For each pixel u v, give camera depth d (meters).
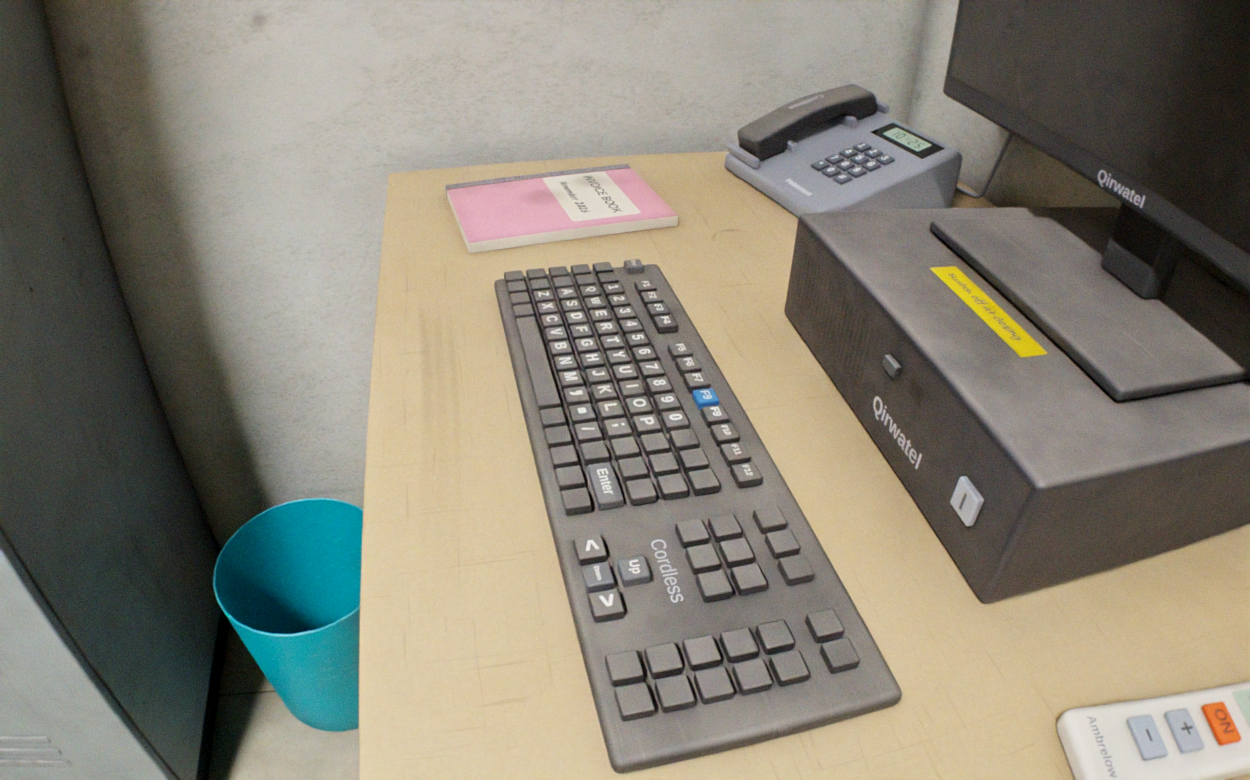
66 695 0.737
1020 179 0.819
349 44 0.837
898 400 0.471
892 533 0.451
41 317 0.724
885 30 0.947
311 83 0.854
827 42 0.945
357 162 0.923
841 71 0.972
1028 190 0.808
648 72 0.930
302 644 0.937
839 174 0.810
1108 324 0.443
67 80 0.776
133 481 0.928
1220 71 0.346
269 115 0.864
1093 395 0.403
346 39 0.833
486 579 0.422
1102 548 0.395
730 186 0.872
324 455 1.174
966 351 0.436
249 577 1.091
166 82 0.810
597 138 0.969
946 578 0.422
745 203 0.834
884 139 0.849
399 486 0.479
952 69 0.597
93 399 0.836
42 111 0.728
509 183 0.838
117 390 0.908
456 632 0.393
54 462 0.727
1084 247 0.534
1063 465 0.356
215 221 0.925
